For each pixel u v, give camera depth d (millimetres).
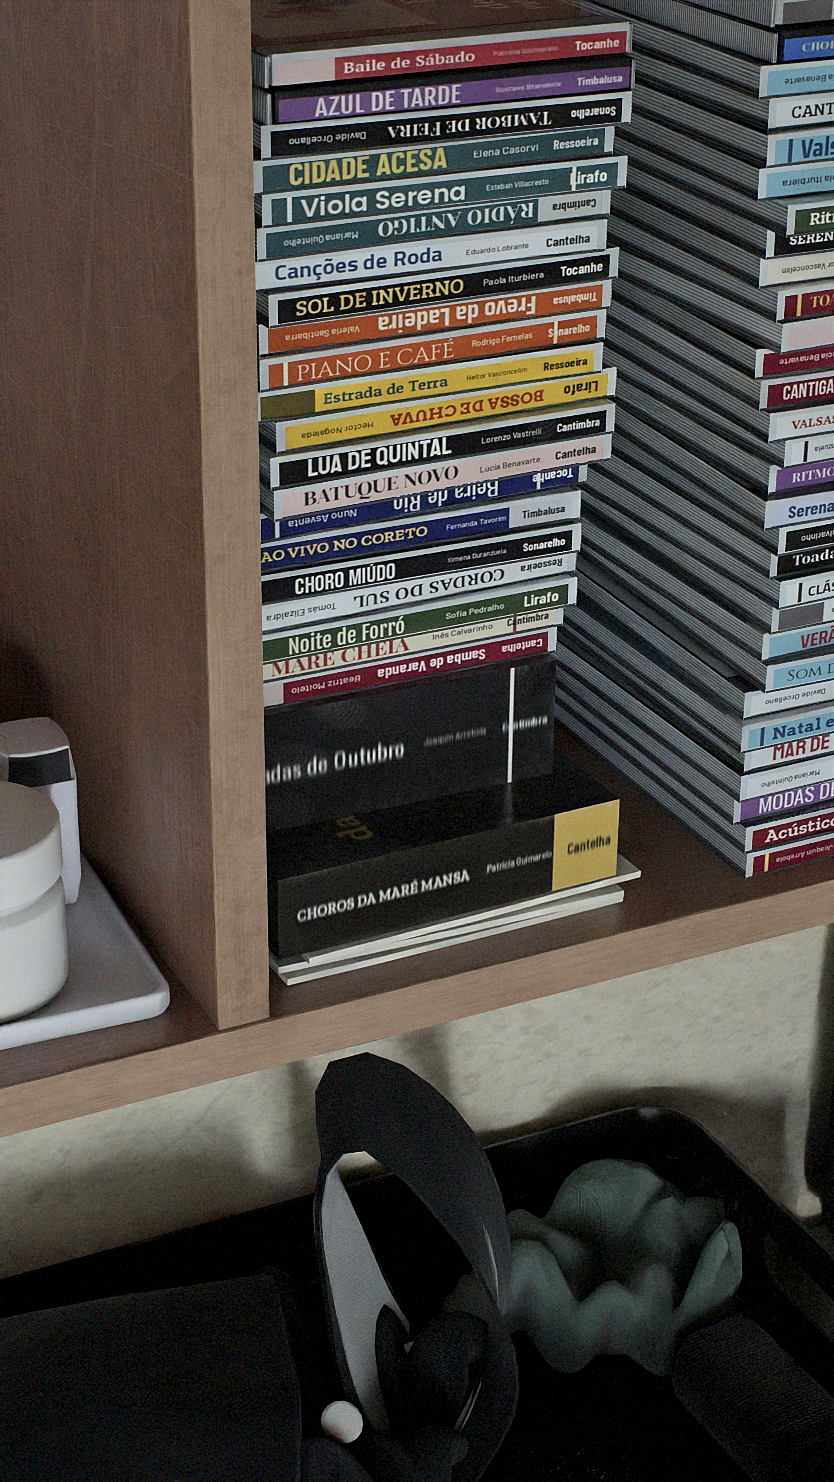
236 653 809
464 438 862
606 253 863
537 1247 1270
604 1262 1325
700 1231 1310
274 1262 1338
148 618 849
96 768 931
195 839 849
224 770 824
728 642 947
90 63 800
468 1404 1181
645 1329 1276
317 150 799
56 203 854
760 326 880
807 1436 1203
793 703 942
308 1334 1233
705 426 933
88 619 907
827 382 893
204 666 810
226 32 728
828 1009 1465
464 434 862
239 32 730
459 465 866
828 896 960
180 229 758
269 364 823
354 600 876
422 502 875
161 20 741
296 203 804
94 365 850
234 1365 1124
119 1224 1304
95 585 893
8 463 958
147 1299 1163
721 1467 1294
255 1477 1065
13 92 872
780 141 842
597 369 878
